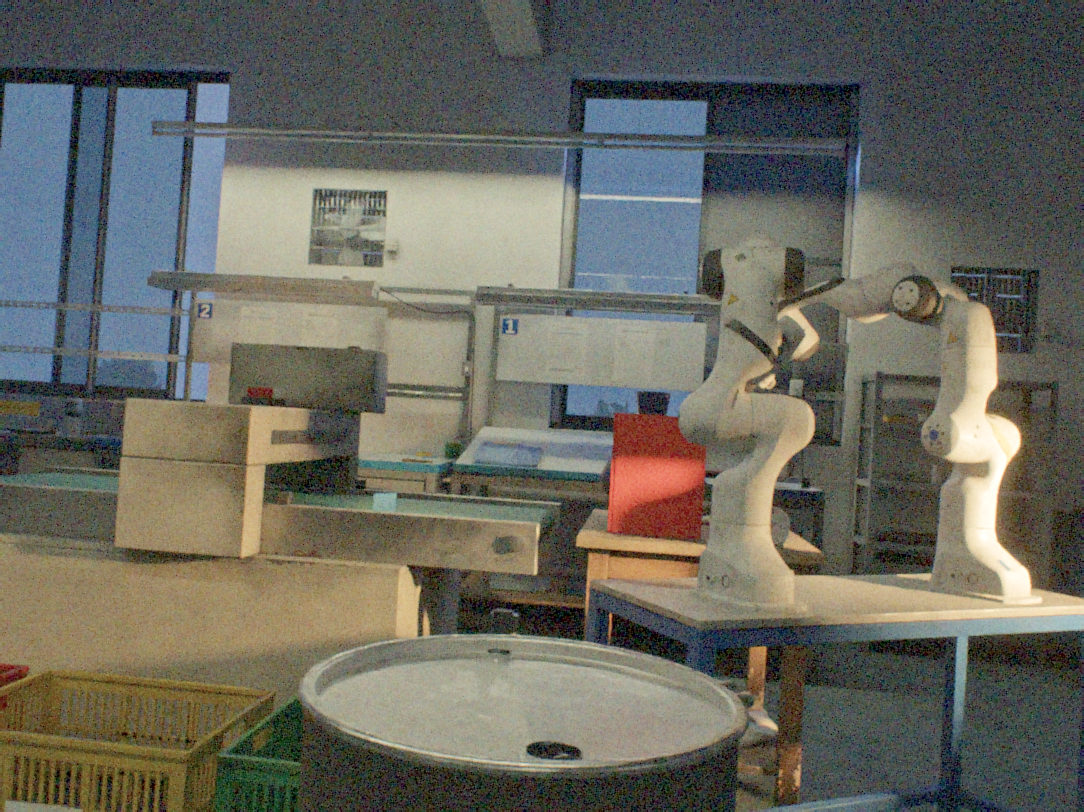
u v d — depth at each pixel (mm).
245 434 2333
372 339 5294
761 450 1753
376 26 5404
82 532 2491
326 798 863
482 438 4925
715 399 1756
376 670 1101
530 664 1173
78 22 5617
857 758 3051
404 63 5378
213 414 2345
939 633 1758
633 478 2433
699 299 4703
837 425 5137
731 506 1750
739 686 3840
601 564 2327
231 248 5461
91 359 5654
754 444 1762
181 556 2395
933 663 4474
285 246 5424
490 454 4531
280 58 5464
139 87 5722
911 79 5052
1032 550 4905
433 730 903
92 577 2420
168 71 5649
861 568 5000
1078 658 4516
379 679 1065
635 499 2431
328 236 5512
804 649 2265
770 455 1745
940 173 5019
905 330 5013
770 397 1775
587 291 4768
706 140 4793
